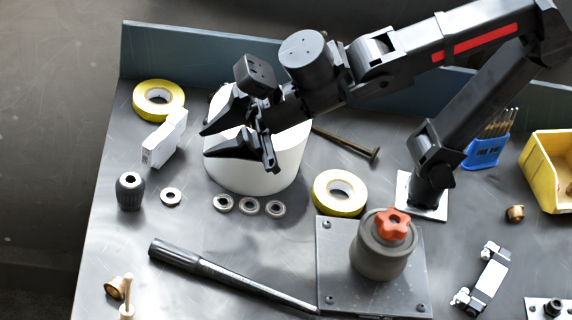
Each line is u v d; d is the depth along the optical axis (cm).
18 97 160.5
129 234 114.9
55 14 144.7
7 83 157.6
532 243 127.1
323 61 97.4
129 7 143.7
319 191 124.2
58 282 202.3
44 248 199.8
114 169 122.6
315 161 131.0
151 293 108.9
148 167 124.0
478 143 131.5
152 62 133.8
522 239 127.3
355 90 100.8
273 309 110.7
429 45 99.5
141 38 129.9
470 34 99.2
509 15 98.4
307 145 133.1
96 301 106.5
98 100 161.2
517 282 121.1
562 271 124.1
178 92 133.6
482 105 110.8
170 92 133.4
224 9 144.2
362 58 101.1
